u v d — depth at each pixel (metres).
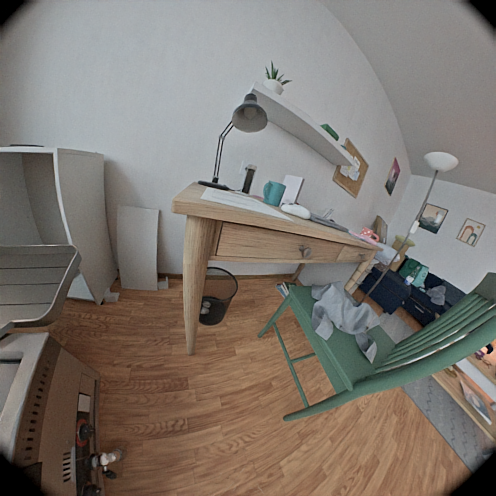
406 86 0.467
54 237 0.426
